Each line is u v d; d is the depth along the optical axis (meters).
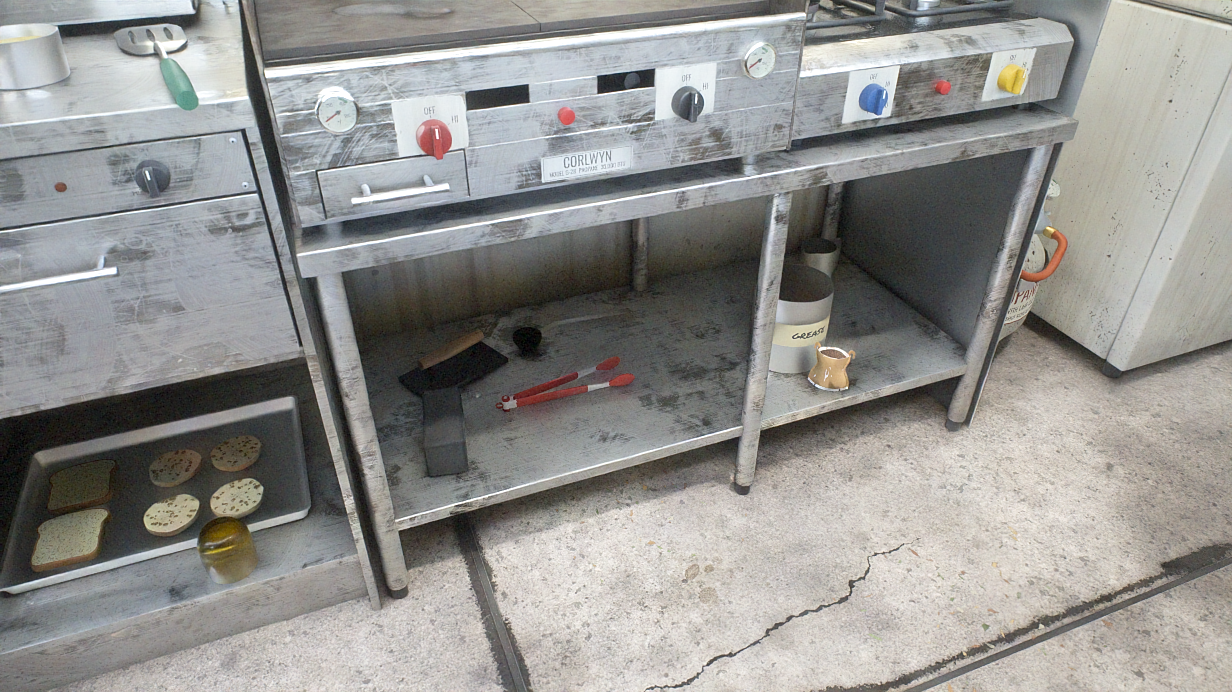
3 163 0.840
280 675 1.311
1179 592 1.436
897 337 1.771
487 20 1.067
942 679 1.306
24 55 0.885
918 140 1.309
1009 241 1.520
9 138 0.820
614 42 1.009
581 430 1.524
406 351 1.736
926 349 1.733
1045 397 1.887
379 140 0.971
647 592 1.441
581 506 1.612
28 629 1.220
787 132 1.180
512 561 1.500
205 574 1.303
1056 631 1.378
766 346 1.420
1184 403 1.866
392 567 1.376
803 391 1.617
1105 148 1.781
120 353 0.992
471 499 1.380
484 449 1.482
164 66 0.892
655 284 1.960
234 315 1.019
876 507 1.606
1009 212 1.505
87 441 1.521
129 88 0.904
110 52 1.024
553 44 0.983
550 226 1.114
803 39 1.108
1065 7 1.363
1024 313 1.903
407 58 0.930
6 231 0.875
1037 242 1.856
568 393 1.593
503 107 1.005
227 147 0.911
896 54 1.247
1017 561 1.494
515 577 1.470
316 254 1.014
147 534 1.367
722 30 1.054
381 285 1.743
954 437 1.775
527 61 0.985
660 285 1.956
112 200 0.897
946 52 1.272
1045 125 1.362
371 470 1.248
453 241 1.073
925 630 1.375
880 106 1.234
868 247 1.993
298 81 0.904
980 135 1.325
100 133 0.847
